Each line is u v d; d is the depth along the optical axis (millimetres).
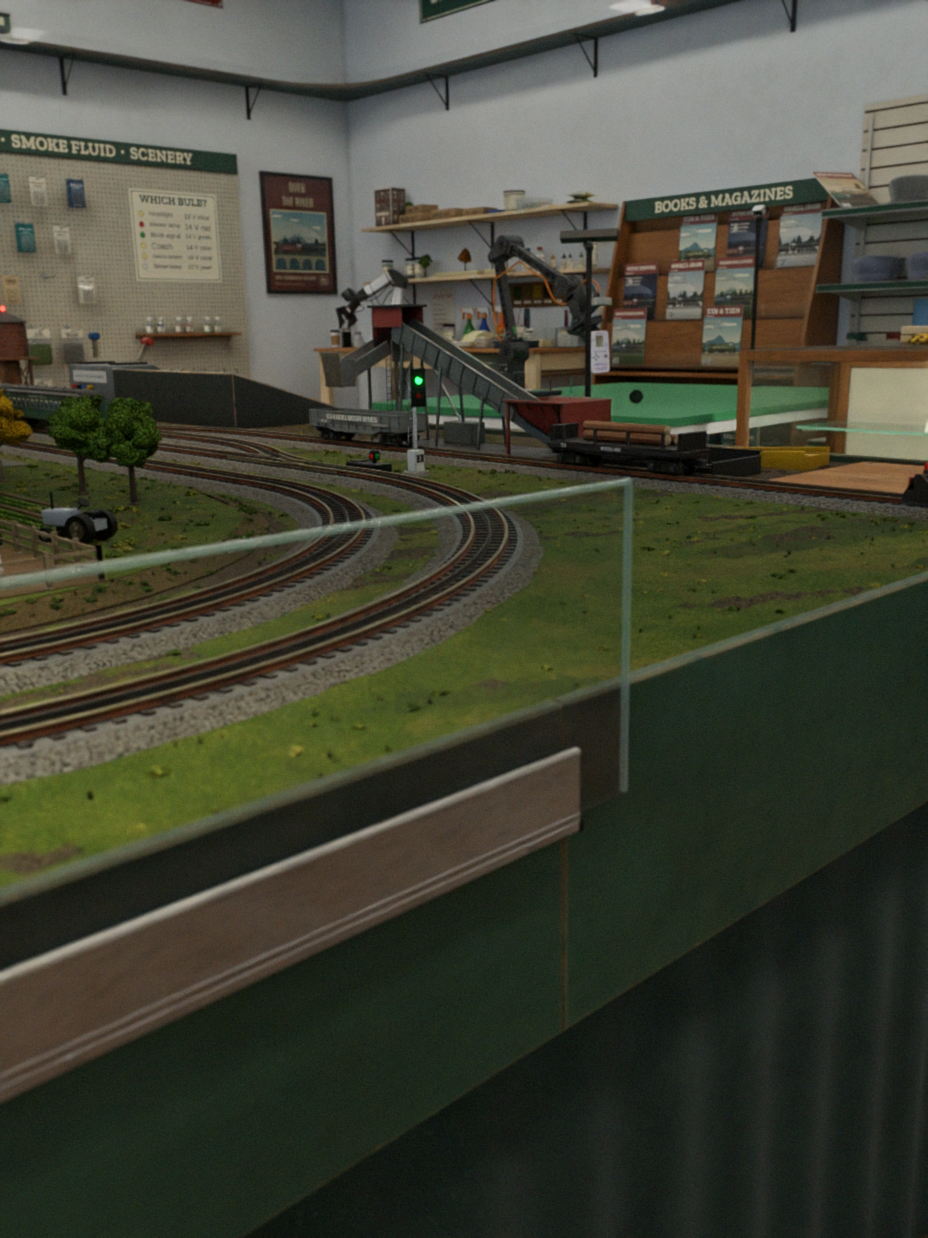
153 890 470
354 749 600
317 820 524
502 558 1038
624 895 705
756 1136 922
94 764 586
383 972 570
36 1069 434
